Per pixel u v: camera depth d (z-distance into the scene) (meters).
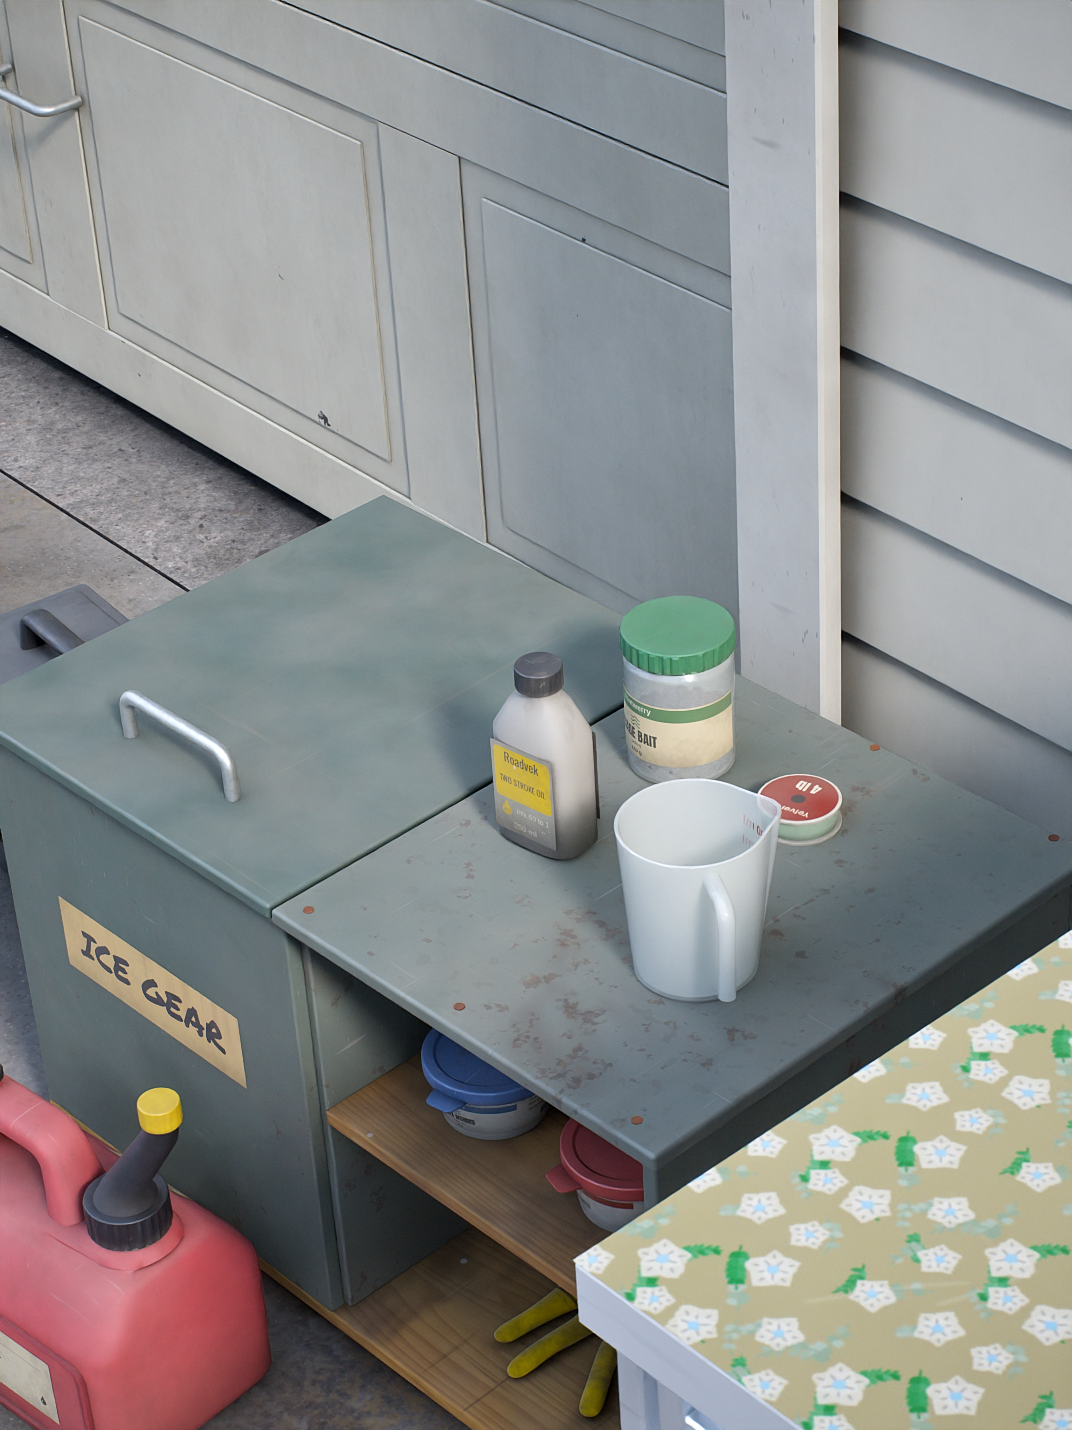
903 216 2.116
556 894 2.002
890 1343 1.198
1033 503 2.124
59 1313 2.102
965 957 1.963
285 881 2.027
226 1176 2.240
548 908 1.991
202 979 2.139
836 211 2.125
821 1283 1.226
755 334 2.218
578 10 2.537
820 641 2.301
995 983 1.371
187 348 3.243
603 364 2.697
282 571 2.344
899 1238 1.244
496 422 2.864
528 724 1.985
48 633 2.658
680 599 2.087
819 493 2.234
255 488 3.269
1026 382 2.079
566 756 1.983
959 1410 1.168
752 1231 1.252
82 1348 2.088
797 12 2.052
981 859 2.008
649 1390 1.271
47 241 3.384
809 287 2.153
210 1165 2.252
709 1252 1.244
